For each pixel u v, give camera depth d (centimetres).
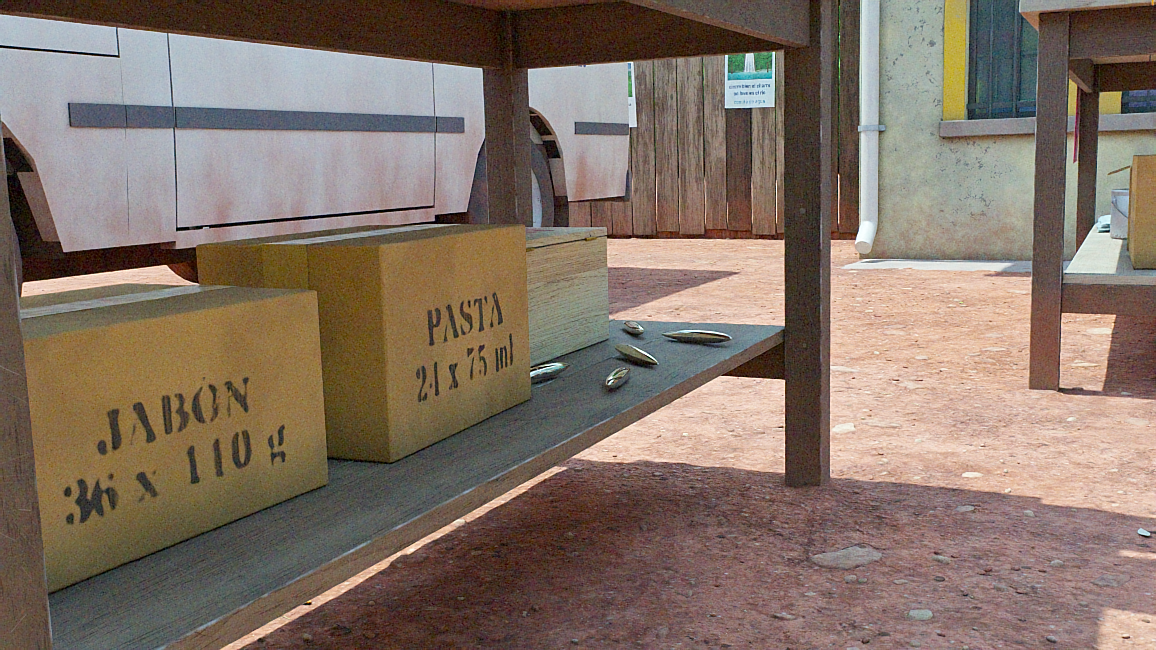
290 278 99.7
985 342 292.9
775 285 432.0
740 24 132.7
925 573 134.2
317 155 319.8
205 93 280.1
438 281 104.4
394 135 351.7
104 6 112.6
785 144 163.7
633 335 166.5
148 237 268.3
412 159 361.4
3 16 230.0
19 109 234.2
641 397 122.9
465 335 109.4
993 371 255.1
